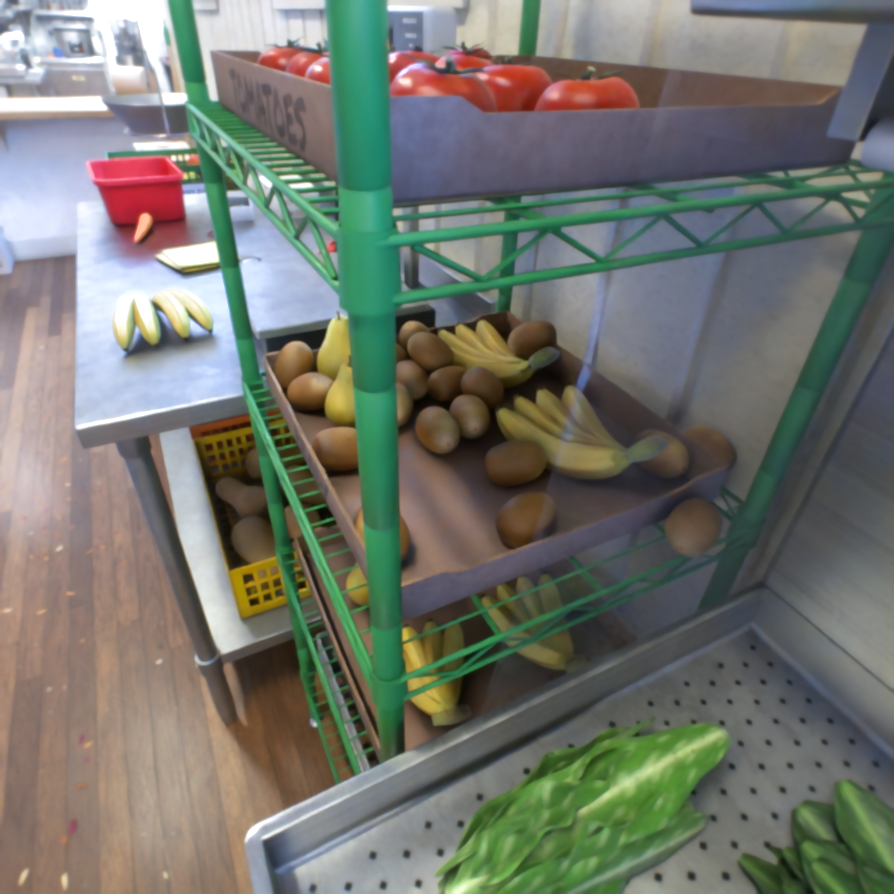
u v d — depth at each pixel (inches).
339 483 26.00
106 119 147.23
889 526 19.52
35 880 44.74
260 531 55.97
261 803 49.62
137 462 36.45
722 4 8.78
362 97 9.08
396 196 12.04
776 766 20.89
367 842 18.56
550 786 17.28
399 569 15.84
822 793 20.19
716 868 18.28
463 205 44.08
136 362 38.73
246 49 93.70
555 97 14.41
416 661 32.60
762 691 23.27
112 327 39.93
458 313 45.73
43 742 53.18
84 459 86.92
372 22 8.60
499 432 29.65
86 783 50.47
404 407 28.53
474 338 34.31
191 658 60.59
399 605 16.65
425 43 33.32
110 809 48.88
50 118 142.27
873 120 10.56
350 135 9.41
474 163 12.41
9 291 137.57
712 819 19.40
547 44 31.81
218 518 62.29
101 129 147.84
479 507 24.99
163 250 55.89
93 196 154.52
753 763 20.95
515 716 19.85
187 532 61.12
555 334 31.40
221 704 52.47
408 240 10.58
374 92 9.12
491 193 13.03
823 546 21.85
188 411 34.93
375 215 10.17
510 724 20.01
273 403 37.25
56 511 77.73
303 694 57.74
